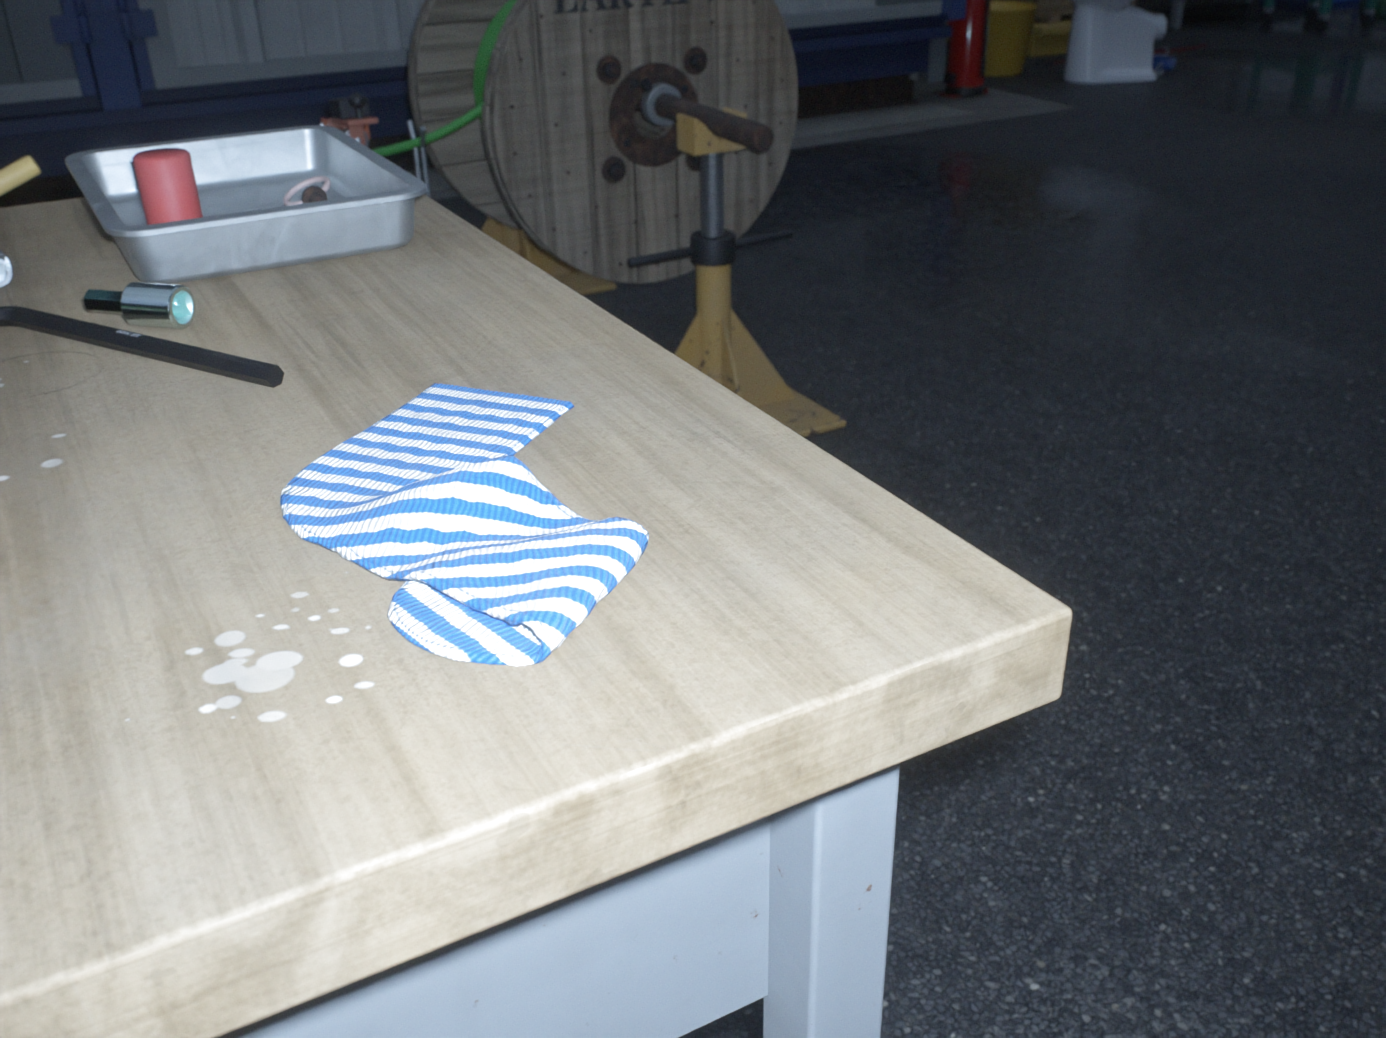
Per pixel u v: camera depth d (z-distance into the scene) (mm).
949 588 469
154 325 724
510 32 2074
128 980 324
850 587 470
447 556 476
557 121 2169
